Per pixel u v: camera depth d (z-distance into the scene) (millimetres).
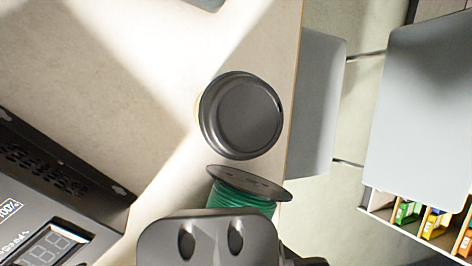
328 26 1088
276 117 158
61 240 150
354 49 1221
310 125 644
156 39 189
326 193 1486
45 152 172
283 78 264
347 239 1817
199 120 141
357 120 1420
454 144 448
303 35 542
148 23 183
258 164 284
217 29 211
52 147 175
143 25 182
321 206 1502
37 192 135
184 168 236
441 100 452
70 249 154
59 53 162
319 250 1654
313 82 602
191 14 197
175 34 195
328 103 654
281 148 295
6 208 130
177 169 232
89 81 175
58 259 153
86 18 163
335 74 633
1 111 156
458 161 447
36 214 138
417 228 1467
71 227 149
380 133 568
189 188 246
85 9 162
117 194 209
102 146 193
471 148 427
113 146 197
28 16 149
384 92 542
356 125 1430
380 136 570
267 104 151
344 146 1433
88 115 181
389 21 1295
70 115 175
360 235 1910
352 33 1179
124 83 187
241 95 141
